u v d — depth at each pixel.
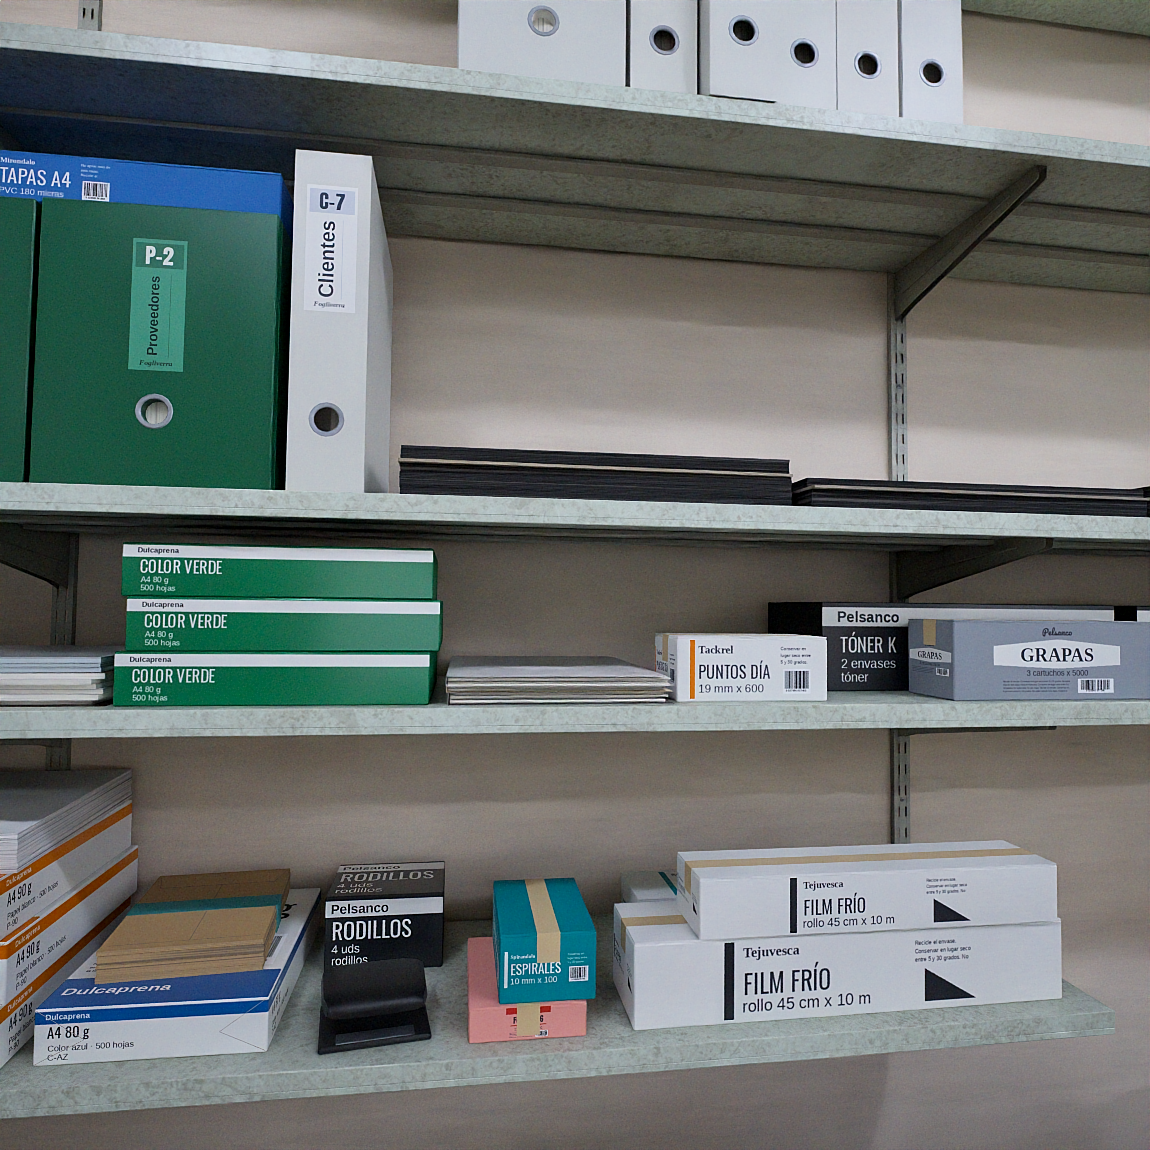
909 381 1.232
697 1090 1.135
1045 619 1.002
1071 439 1.270
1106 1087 1.230
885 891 0.848
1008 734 1.231
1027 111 1.284
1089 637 0.891
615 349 1.165
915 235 1.093
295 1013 0.832
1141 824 1.259
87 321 0.745
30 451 0.735
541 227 1.088
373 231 0.826
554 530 0.895
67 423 0.739
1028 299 1.269
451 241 1.136
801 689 0.848
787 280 1.210
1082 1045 1.227
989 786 1.223
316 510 0.754
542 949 0.796
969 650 0.869
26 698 0.736
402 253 1.125
